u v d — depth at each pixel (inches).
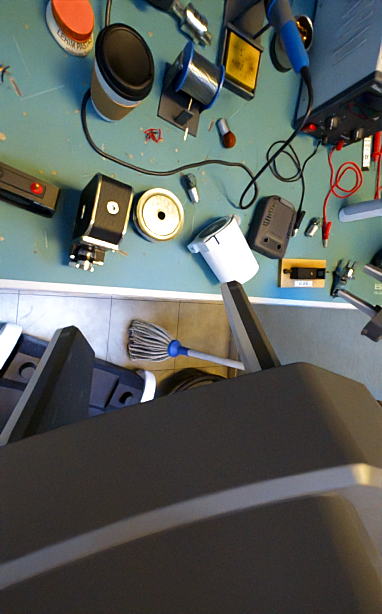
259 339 3.88
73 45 17.27
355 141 25.13
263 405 2.69
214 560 2.15
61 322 49.97
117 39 14.67
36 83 17.07
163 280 20.88
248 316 4.31
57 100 17.50
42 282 17.61
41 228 17.37
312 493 2.26
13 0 16.64
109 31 14.44
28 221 17.09
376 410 2.94
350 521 2.21
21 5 16.77
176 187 20.90
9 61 16.57
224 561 2.13
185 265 21.59
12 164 16.69
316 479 2.26
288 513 2.22
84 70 18.05
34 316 48.23
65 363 4.71
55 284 17.90
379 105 22.06
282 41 18.19
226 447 2.51
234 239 19.72
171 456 2.57
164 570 2.18
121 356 54.83
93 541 2.35
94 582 2.25
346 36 22.16
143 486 2.46
